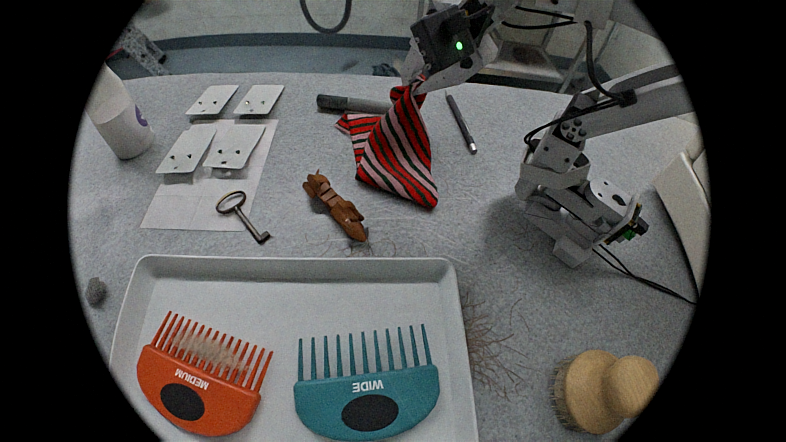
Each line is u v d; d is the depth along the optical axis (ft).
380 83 1.464
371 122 1.222
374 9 6.479
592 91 0.725
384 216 1.012
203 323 0.761
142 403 0.616
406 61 0.939
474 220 1.027
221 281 0.834
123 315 0.687
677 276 0.943
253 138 1.161
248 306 0.800
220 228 0.939
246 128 1.207
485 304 0.859
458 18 0.540
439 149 1.219
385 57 7.076
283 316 0.793
